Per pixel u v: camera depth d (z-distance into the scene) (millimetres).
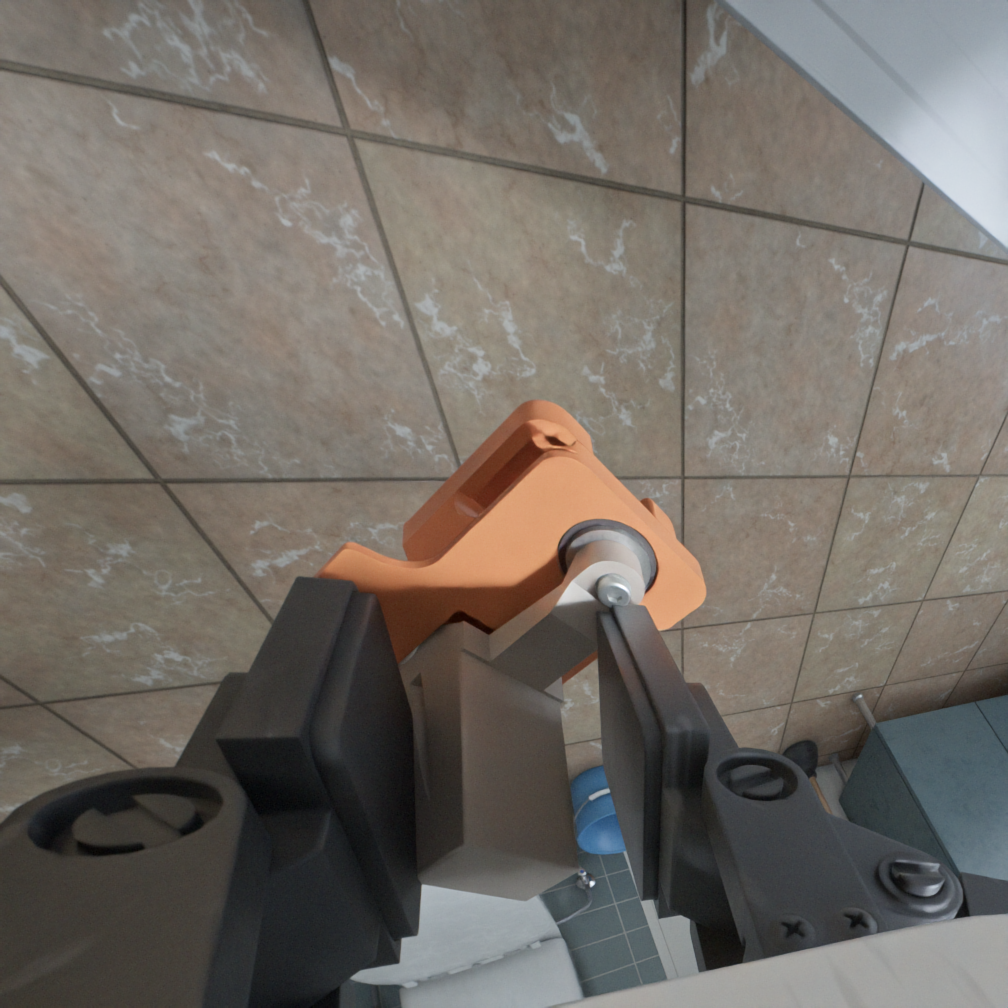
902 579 1424
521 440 78
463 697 79
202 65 491
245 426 694
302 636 58
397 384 719
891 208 775
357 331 665
